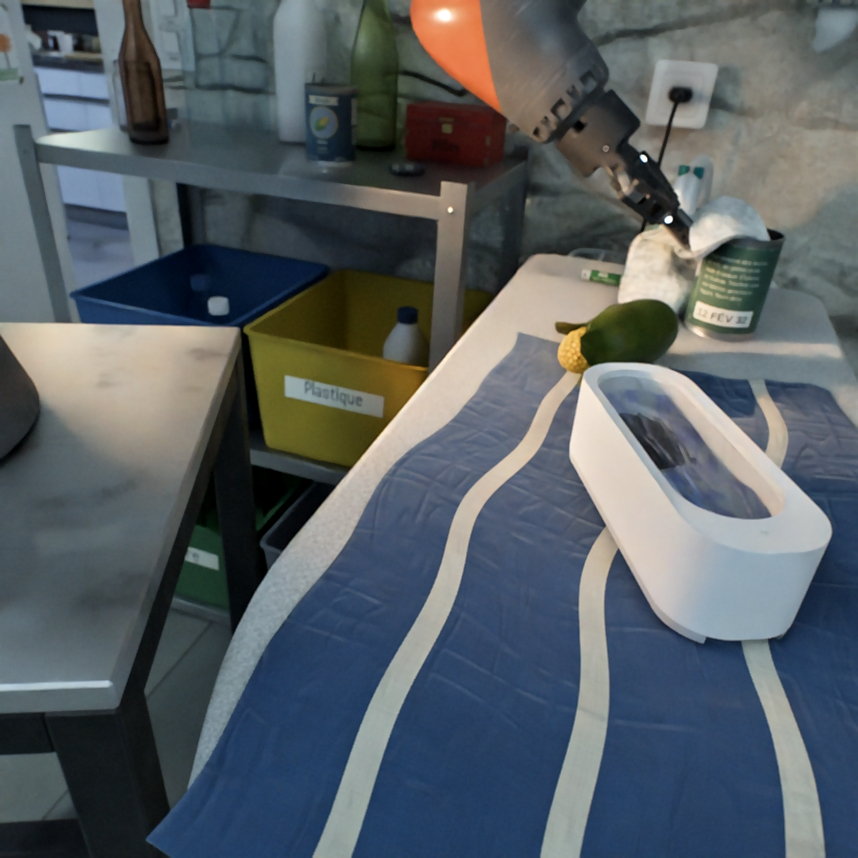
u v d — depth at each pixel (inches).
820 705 12.74
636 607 14.74
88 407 17.83
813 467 20.16
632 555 15.30
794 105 40.83
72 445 16.25
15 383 16.54
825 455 20.79
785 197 43.15
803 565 12.67
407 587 14.85
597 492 17.31
